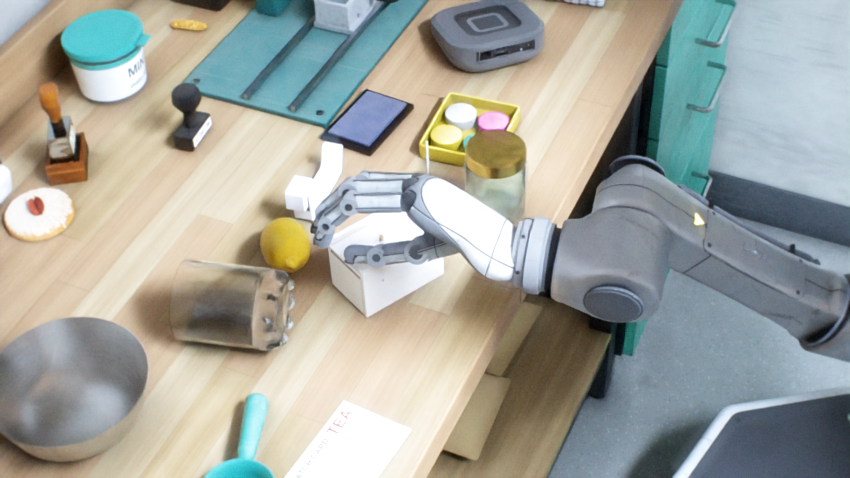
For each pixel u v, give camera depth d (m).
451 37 1.465
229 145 1.396
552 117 1.422
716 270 1.101
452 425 1.155
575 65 1.492
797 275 1.119
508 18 1.503
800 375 2.303
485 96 1.452
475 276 1.247
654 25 1.550
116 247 1.283
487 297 1.226
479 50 1.447
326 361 1.171
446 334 1.193
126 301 1.229
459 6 1.533
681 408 2.255
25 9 1.442
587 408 2.259
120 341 1.132
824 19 2.224
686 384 2.294
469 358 1.171
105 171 1.369
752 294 1.120
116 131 1.418
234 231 1.297
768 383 2.292
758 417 1.915
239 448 1.069
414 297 1.228
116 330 1.129
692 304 2.436
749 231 1.133
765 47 2.316
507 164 1.233
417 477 1.095
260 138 1.404
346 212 1.059
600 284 1.022
